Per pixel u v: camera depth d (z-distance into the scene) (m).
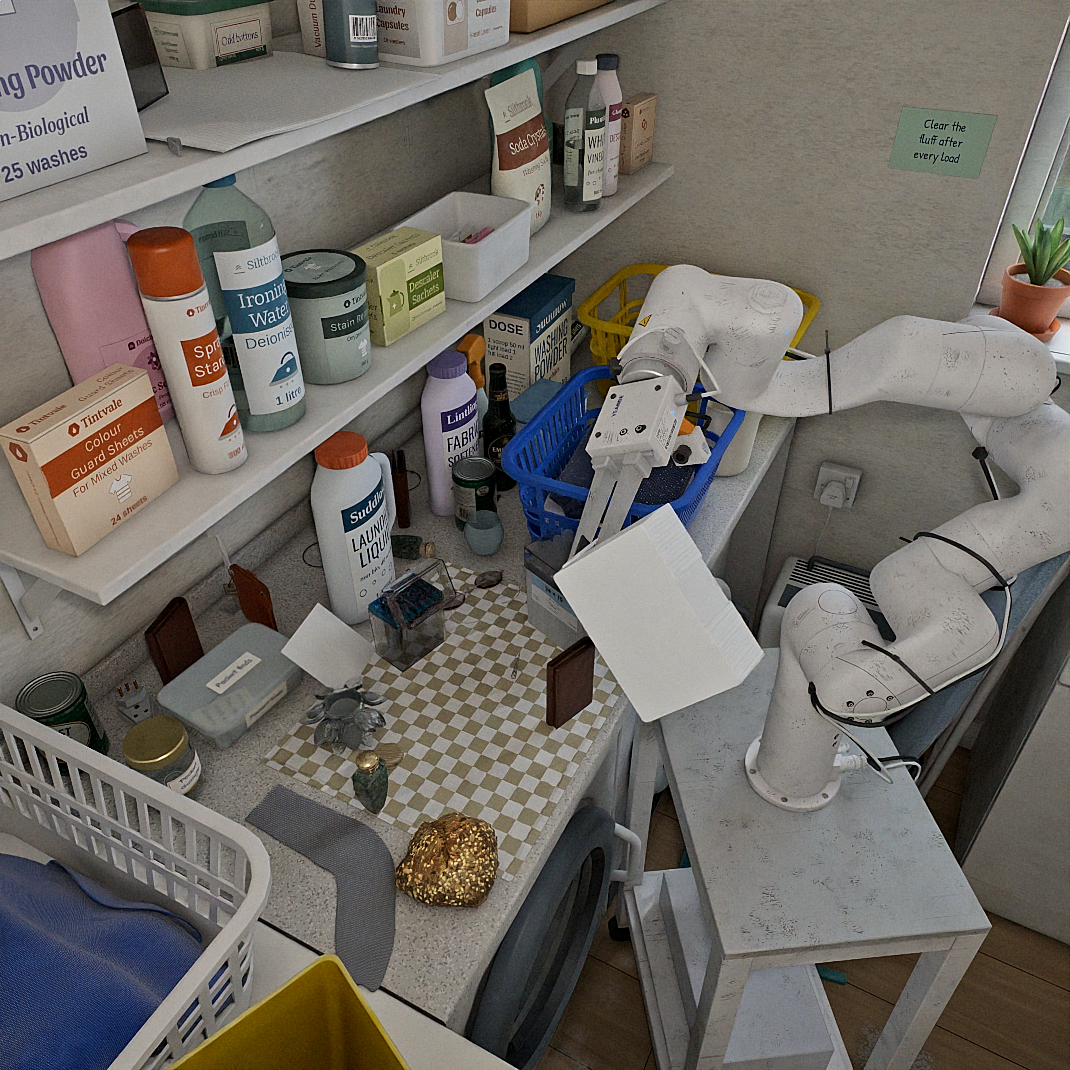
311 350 1.038
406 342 1.158
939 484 1.927
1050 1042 1.735
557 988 1.513
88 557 0.817
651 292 0.894
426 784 1.101
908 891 1.095
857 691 0.958
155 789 0.861
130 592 1.217
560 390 1.491
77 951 0.794
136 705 1.175
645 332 0.843
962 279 1.683
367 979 0.916
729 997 1.101
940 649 0.929
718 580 1.790
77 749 0.898
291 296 0.993
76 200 0.671
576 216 1.529
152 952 0.867
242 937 0.759
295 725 1.173
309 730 1.166
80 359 0.911
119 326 0.907
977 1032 1.746
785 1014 1.455
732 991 1.092
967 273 1.673
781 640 1.091
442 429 1.419
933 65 1.523
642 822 1.606
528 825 1.057
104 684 1.207
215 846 0.847
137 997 0.768
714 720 1.298
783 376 0.961
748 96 1.678
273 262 0.894
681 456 0.892
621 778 1.636
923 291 1.725
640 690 0.633
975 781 2.043
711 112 1.723
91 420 0.793
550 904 1.233
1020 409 0.893
